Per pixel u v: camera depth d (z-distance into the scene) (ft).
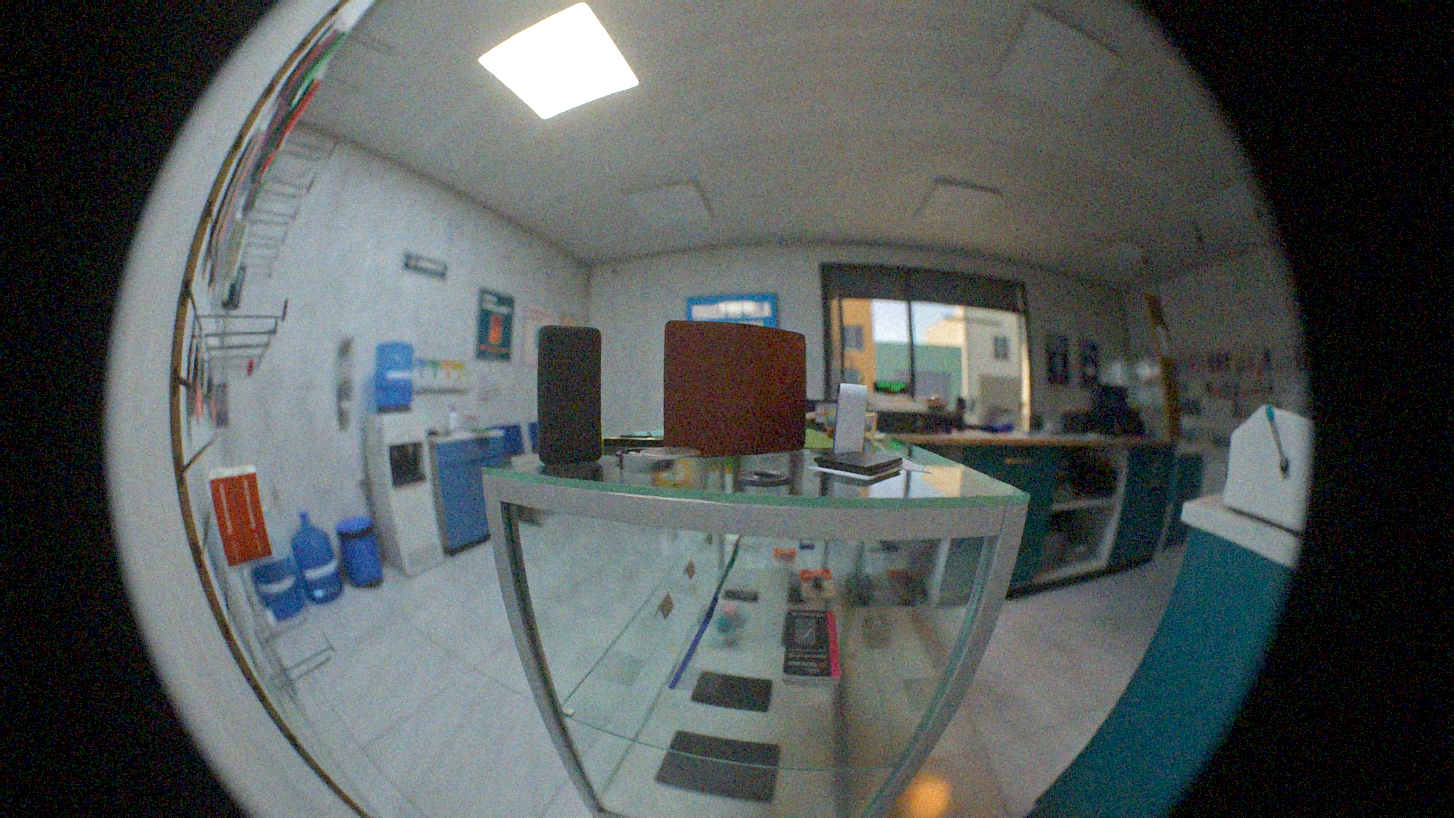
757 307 11.181
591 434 1.141
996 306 9.244
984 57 1.983
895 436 4.248
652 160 6.465
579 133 5.176
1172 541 2.375
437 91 2.780
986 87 2.593
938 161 5.199
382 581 4.180
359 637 2.625
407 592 4.155
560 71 3.273
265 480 2.413
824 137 5.362
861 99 4.016
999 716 1.928
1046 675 2.129
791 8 2.273
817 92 4.069
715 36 2.966
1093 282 7.605
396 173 4.173
